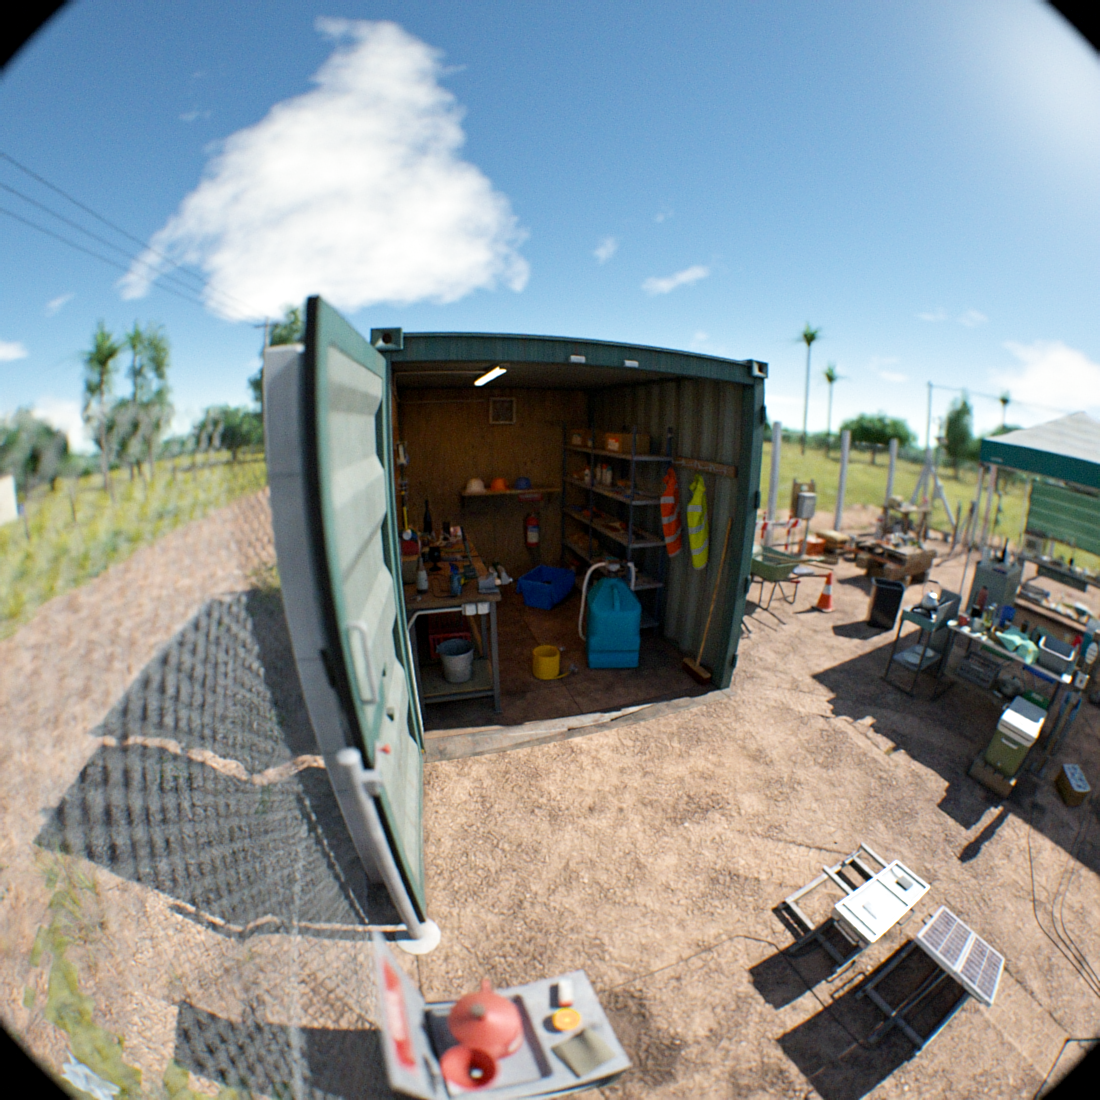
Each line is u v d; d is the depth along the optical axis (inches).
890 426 1411.11
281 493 44.51
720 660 127.99
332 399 42.30
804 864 64.24
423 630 150.26
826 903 54.16
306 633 49.23
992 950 25.54
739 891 61.39
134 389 771.46
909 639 149.64
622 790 90.54
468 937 54.38
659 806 85.14
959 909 40.47
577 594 206.53
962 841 55.46
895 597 155.67
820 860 64.19
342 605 41.64
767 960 46.14
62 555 226.41
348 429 52.59
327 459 37.99
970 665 98.36
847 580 222.84
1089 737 62.15
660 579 161.92
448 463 195.64
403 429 185.20
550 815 83.49
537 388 199.88
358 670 47.75
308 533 46.93
